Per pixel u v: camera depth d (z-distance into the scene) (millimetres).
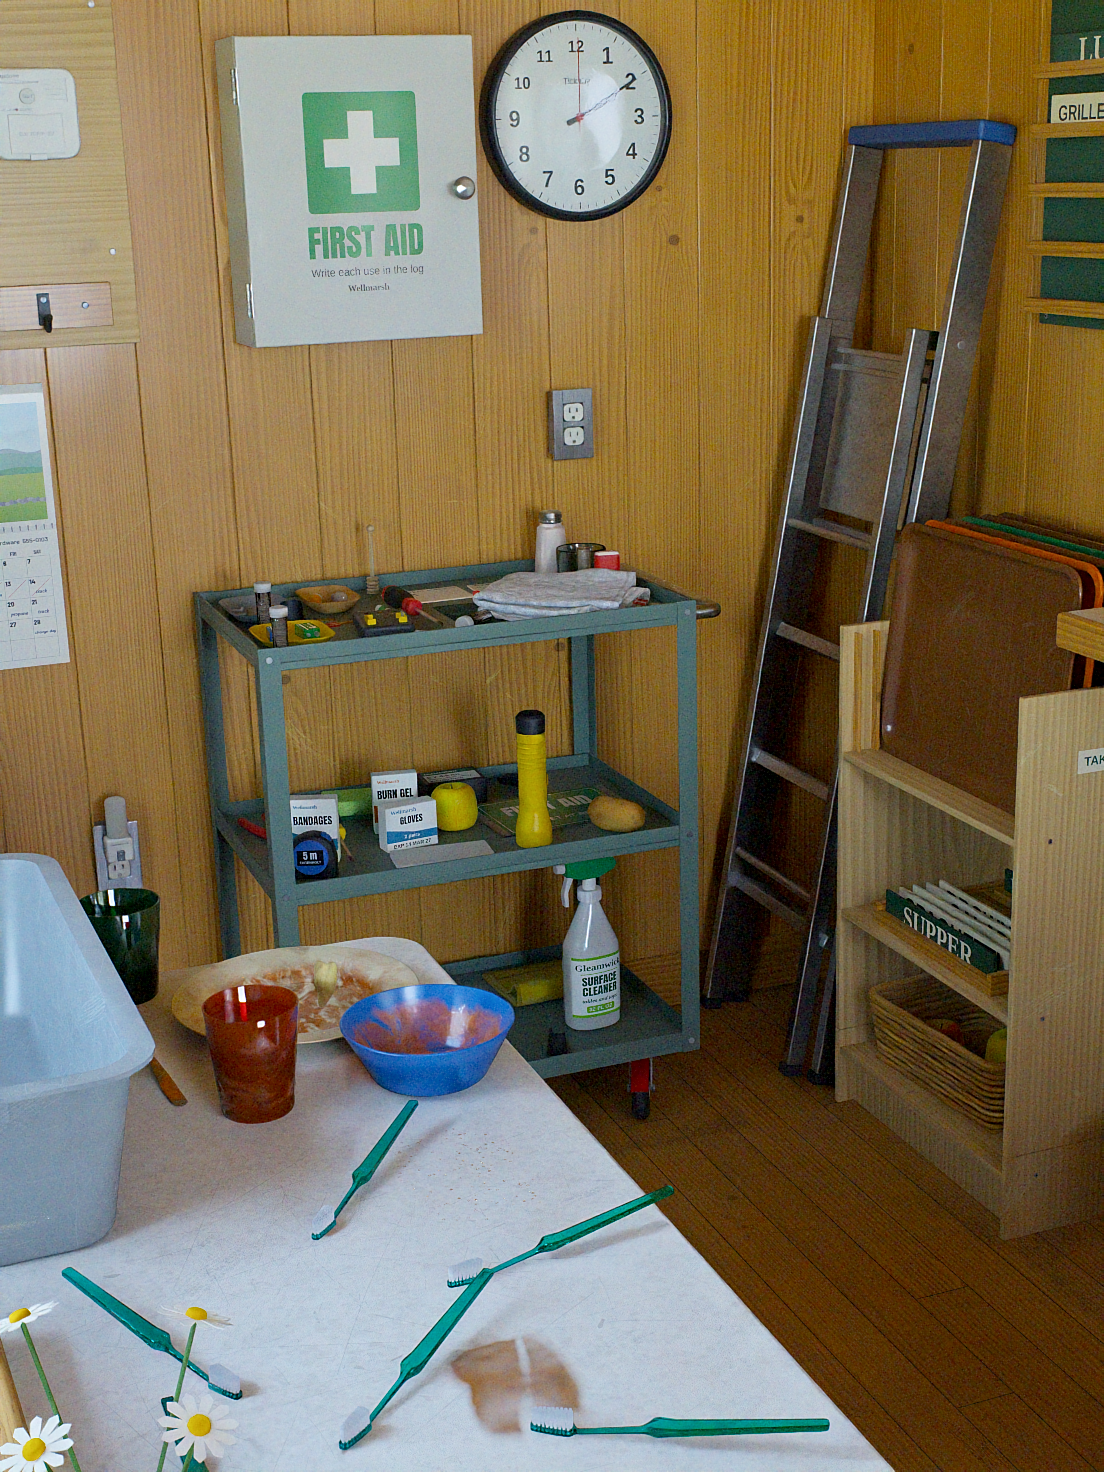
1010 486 3170
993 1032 3285
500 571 3331
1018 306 3089
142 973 3316
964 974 2909
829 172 3404
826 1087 3353
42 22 2879
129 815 3240
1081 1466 2375
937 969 2954
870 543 3178
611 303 3320
